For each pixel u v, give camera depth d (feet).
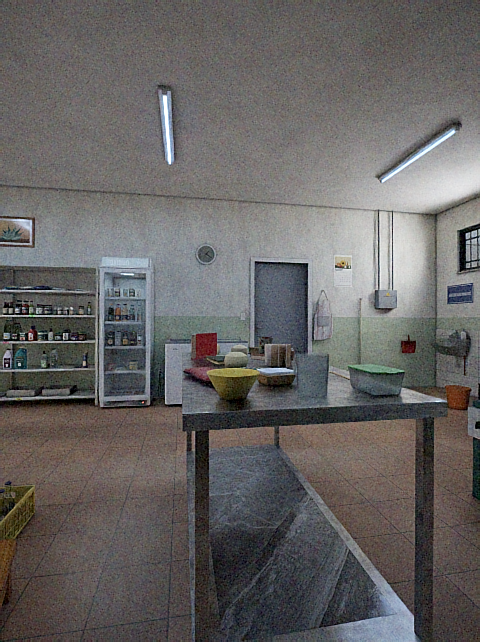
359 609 3.438
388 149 11.683
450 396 13.929
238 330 16.713
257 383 3.943
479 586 4.538
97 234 15.547
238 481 6.223
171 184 14.778
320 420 2.860
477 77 8.172
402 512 6.336
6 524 5.236
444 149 11.647
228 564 4.085
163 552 5.224
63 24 6.741
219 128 10.455
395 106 9.328
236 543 4.476
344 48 7.340
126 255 15.774
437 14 6.488
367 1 6.238
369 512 6.339
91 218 15.504
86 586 4.534
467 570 4.836
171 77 8.248
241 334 16.739
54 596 4.360
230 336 16.639
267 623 3.277
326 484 7.438
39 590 4.455
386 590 3.687
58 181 14.451
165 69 7.982
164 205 16.101
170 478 7.703
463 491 7.115
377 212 18.122
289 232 17.220
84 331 15.421
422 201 16.733
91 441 10.040
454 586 4.542
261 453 7.550
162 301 16.059
